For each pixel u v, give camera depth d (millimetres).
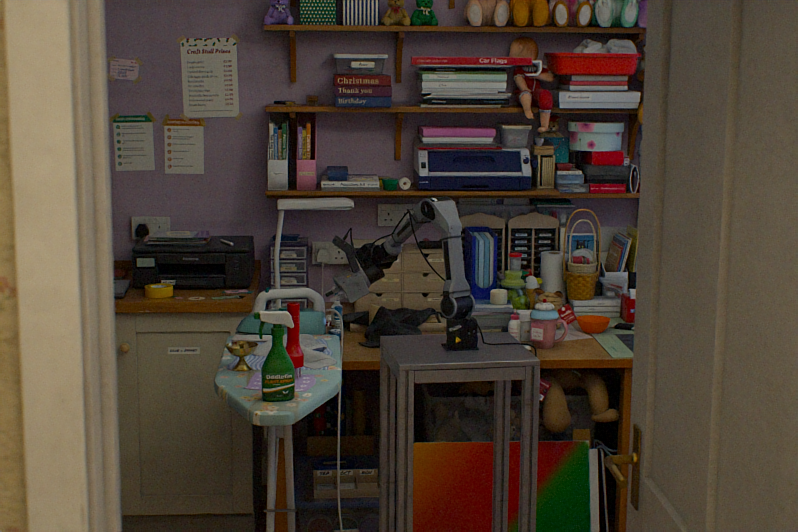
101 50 1250
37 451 1251
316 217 4884
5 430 1260
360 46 4781
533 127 4874
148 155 4803
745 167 1712
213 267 4641
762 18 1645
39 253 1217
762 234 1647
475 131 4630
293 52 4705
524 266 4950
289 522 3545
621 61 4589
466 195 4682
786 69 1560
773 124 1605
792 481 1507
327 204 4440
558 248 4850
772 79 1609
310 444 4708
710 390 1827
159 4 4710
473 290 4585
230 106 4788
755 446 1677
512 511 4210
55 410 1245
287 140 4641
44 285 1223
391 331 4225
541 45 4821
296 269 4726
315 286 4931
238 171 4835
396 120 4768
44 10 1178
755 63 1672
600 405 4156
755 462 1677
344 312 4750
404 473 3434
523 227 4815
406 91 4821
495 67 4630
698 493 1887
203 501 4441
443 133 4622
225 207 4856
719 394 1819
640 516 2232
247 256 4490
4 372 1249
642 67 4698
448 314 3529
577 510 4224
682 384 2017
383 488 3756
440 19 4781
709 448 1833
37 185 1206
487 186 4621
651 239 2150
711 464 1837
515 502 4214
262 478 5047
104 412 1312
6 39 1181
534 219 4812
